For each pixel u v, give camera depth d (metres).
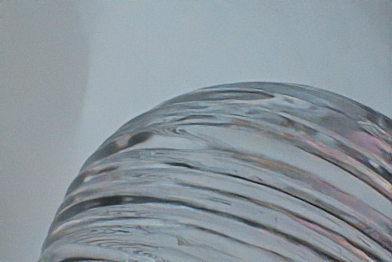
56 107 0.236
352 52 0.411
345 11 0.409
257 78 0.331
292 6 0.363
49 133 0.232
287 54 0.354
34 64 0.230
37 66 0.231
